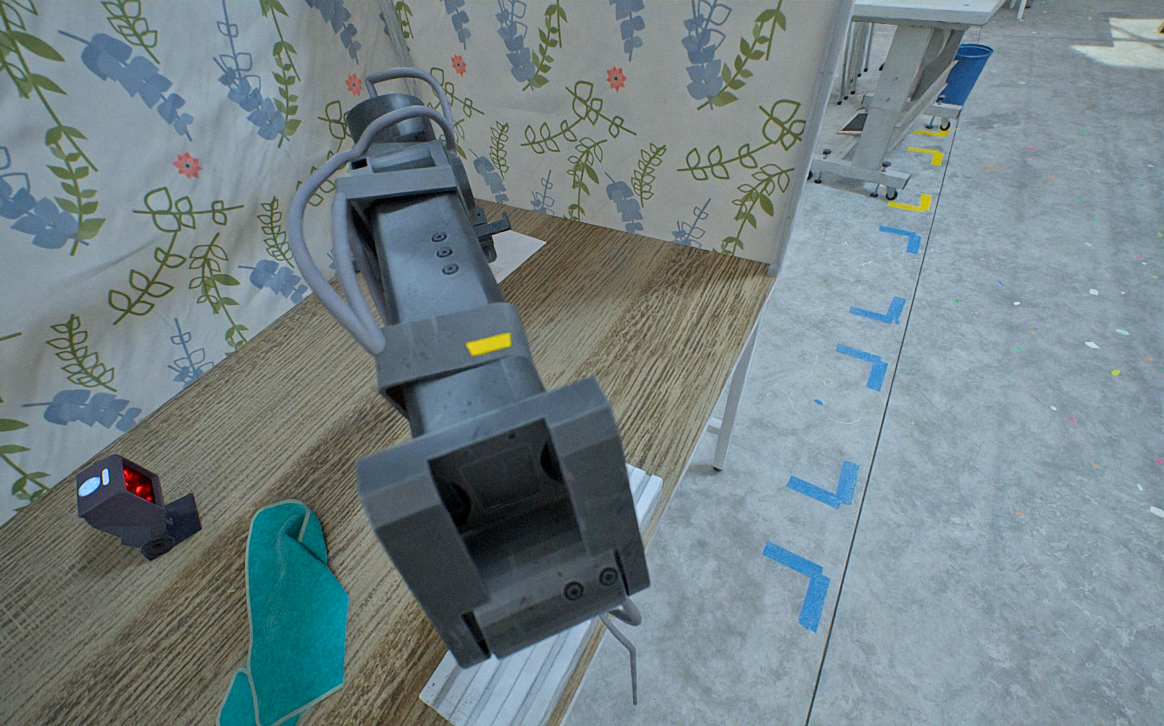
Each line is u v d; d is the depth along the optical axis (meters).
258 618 0.585
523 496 0.194
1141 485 1.321
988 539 1.268
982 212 2.193
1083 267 1.897
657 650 1.175
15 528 0.706
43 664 0.576
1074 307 1.766
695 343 0.816
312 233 0.979
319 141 0.931
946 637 1.134
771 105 0.744
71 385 0.730
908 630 1.151
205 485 0.723
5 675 0.572
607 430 0.161
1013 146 2.540
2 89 0.584
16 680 0.567
